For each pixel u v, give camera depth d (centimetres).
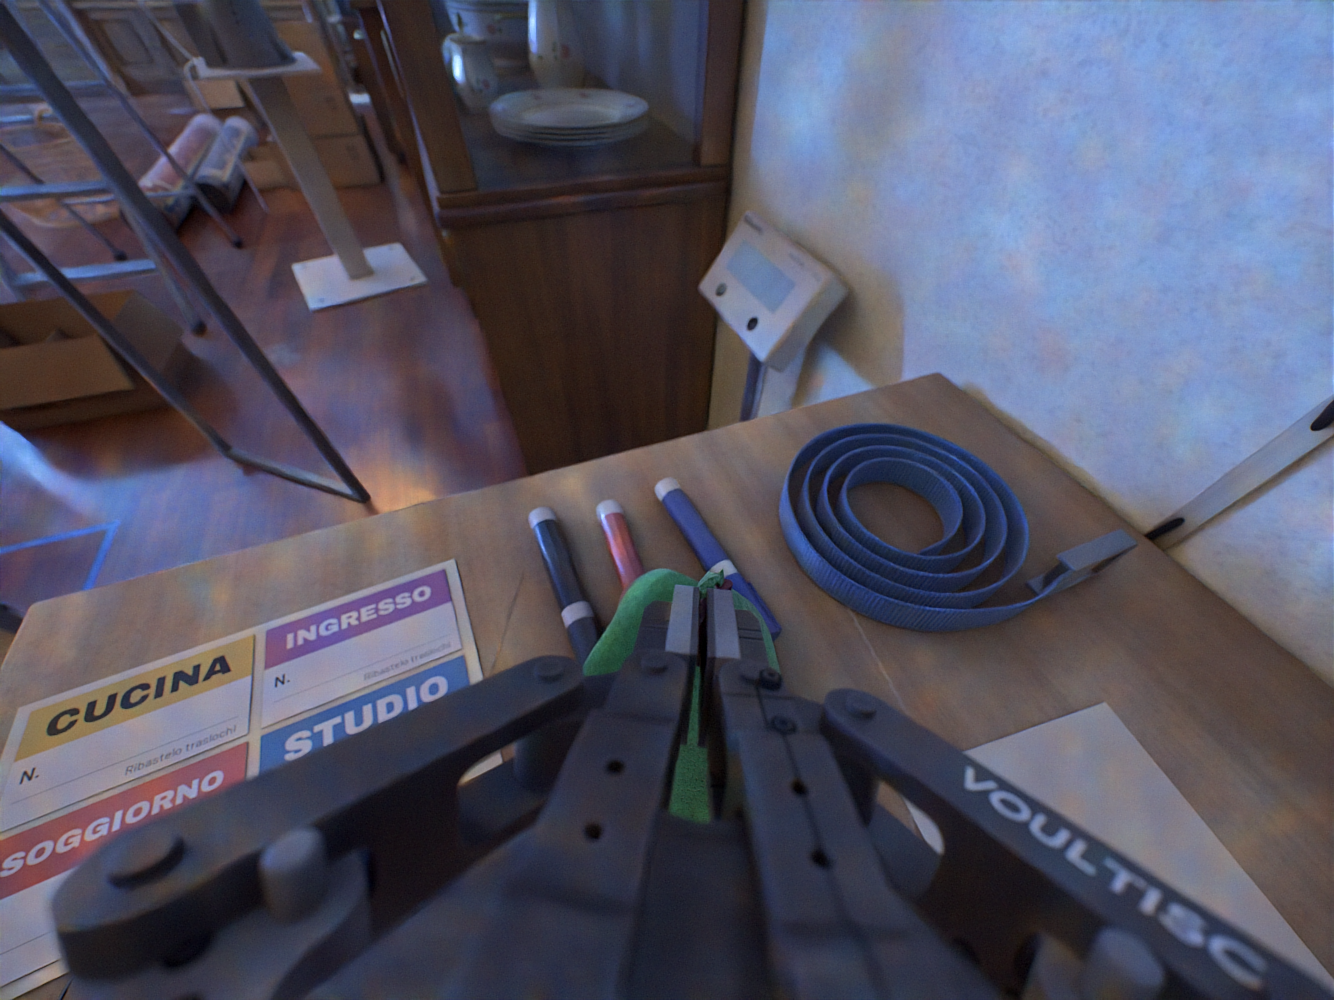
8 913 19.8
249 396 158.2
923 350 50.4
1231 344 29.1
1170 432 33.0
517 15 98.0
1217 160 27.5
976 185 40.5
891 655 28.2
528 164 70.5
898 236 49.3
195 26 144.3
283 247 228.4
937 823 6.6
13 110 362.9
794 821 5.3
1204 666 28.2
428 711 7.2
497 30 101.9
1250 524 30.6
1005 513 33.8
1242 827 23.1
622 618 25.8
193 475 135.7
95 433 145.3
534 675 8.3
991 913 6.1
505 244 69.1
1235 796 24.0
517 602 29.7
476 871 5.1
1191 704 26.8
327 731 24.5
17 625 74.6
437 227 162.2
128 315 146.1
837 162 54.1
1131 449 35.5
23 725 24.4
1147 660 28.4
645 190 70.0
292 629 28.0
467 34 91.4
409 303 198.7
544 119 77.3
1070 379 38.0
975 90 38.5
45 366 133.9
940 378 45.9
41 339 153.4
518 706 7.5
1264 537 30.1
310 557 31.4
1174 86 28.3
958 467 35.4
